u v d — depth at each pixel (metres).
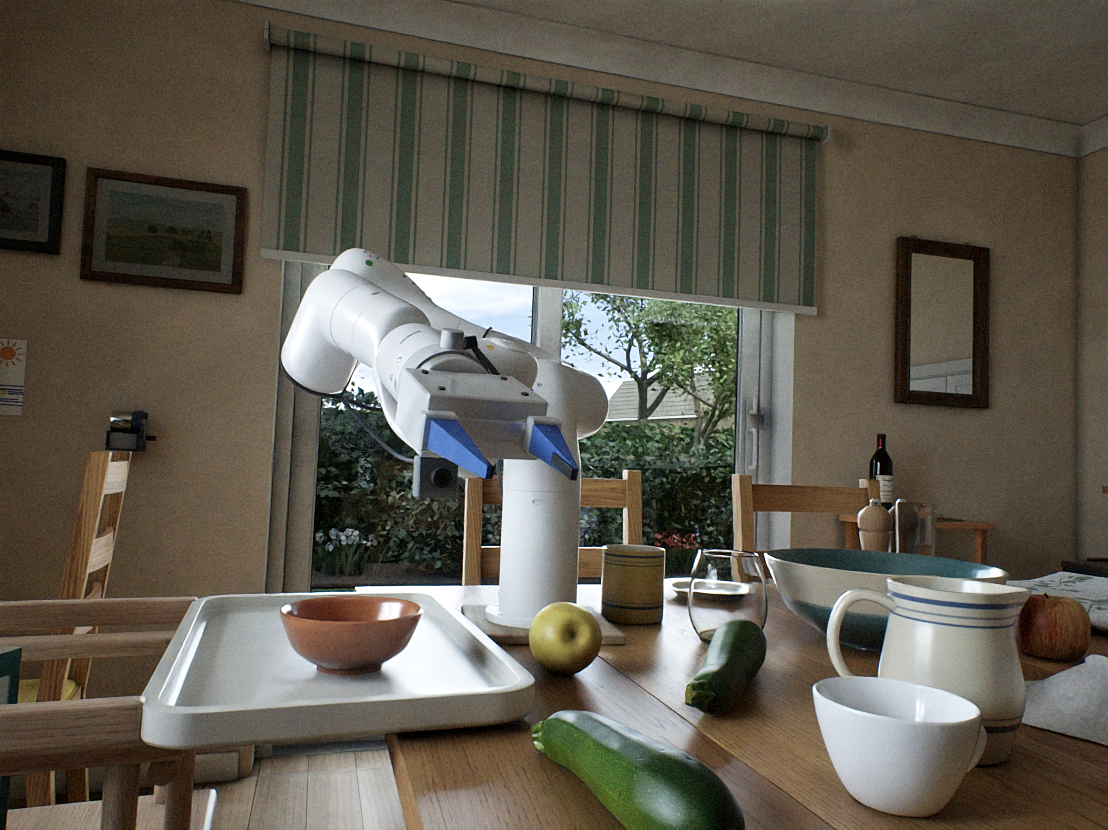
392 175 2.460
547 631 0.718
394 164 2.465
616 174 2.679
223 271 2.334
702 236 2.758
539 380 0.906
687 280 2.734
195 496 2.295
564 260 2.608
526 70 2.644
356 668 0.663
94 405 2.232
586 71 2.706
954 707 0.504
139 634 0.833
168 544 2.269
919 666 0.563
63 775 2.158
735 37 2.639
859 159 3.007
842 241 2.969
